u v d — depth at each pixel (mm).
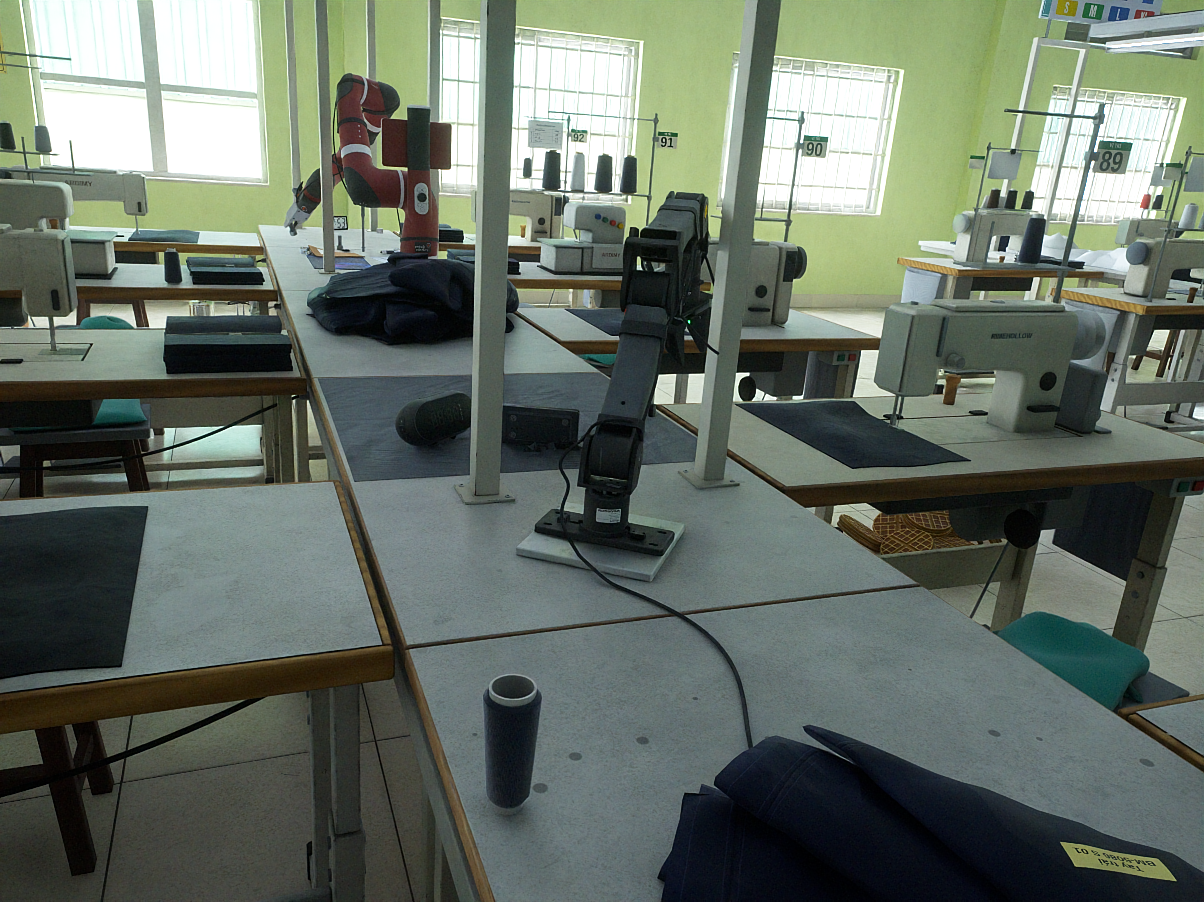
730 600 1187
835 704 977
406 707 1064
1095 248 9708
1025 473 1791
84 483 3404
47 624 1004
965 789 724
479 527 1356
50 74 6206
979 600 2367
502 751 753
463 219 7348
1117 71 9087
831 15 7882
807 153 3244
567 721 915
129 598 1085
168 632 1025
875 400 2253
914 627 1153
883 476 1705
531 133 5293
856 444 1836
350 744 1119
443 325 2545
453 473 1563
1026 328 1968
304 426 3289
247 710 2161
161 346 2281
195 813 1835
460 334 2639
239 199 6750
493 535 1332
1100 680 1543
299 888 1673
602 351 2733
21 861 1699
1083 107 9150
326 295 2595
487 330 1378
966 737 938
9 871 1676
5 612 1025
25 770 1716
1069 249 2211
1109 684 1540
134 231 4392
